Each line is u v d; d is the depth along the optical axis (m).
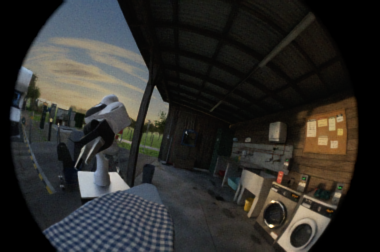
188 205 1.773
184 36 1.326
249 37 0.907
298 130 1.262
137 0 0.491
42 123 1.803
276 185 1.063
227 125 4.917
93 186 0.598
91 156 0.158
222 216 1.478
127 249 0.154
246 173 1.951
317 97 0.843
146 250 0.178
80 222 0.148
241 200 1.885
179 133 4.830
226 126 4.912
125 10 0.724
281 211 0.736
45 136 1.617
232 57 1.436
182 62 2.061
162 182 2.606
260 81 1.622
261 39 0.829
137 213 0.359
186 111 4.906
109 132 0.246
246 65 1.448
